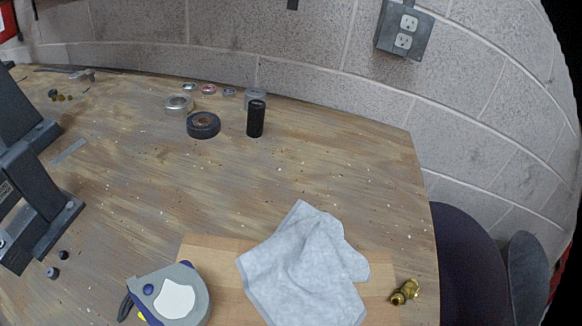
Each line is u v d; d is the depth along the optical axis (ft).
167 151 1.429
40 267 0.830
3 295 0.677
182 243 0.992
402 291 0.754
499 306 1.017
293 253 0.923
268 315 0.779
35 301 0.711
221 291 0.850
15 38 2.733
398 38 1.199
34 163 0.815
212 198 1.191
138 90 2.002
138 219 1.078
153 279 0.729
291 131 1.618
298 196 1.217
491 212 1.810
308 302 0.767
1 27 2.148
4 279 0.735
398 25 1.148
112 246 0.964
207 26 1.824
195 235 1.024
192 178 1.281
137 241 0.995
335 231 0.927
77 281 0.822
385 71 1.546
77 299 0.766
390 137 1.639
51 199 0.943
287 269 0.892
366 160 1.437
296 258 0.933
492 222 1.873
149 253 0.959
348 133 1.638
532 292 1.089
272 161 1.398
